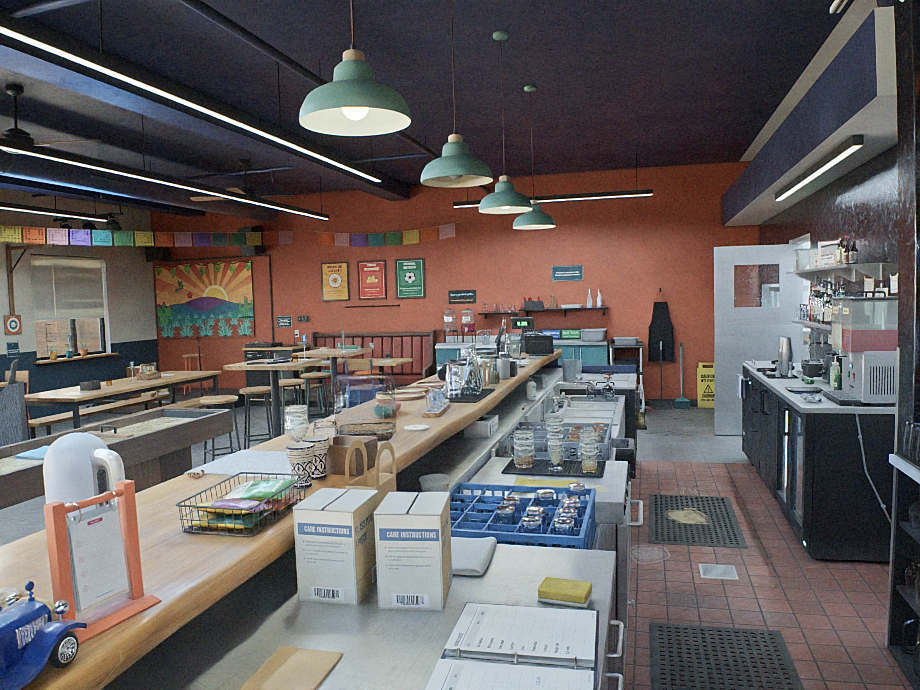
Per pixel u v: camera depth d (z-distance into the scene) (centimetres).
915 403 260.8
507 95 571.8
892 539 281.7
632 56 481.5
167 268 1135.2
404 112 205.2
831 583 353.2
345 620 142.7
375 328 1043.8
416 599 146.6
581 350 905.1
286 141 470.9
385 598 147.4
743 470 588.6
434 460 290.8
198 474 201.7
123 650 103.1
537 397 461.8
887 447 368.1
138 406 998.5
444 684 114.1
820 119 391.7
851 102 331.2
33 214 908.8
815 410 376.9
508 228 977.2
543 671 116.9
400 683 118.1
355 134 229.2
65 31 396.8
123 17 383.0
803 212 638.7
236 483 195.4
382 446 177.7
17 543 146.8
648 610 334.0
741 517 466.3
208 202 855.5
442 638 134.0
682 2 389.6
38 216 916.9
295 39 431.5
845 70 338.6
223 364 1121.6
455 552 175.0
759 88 561.7
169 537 150.2
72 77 417.1
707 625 315.5
